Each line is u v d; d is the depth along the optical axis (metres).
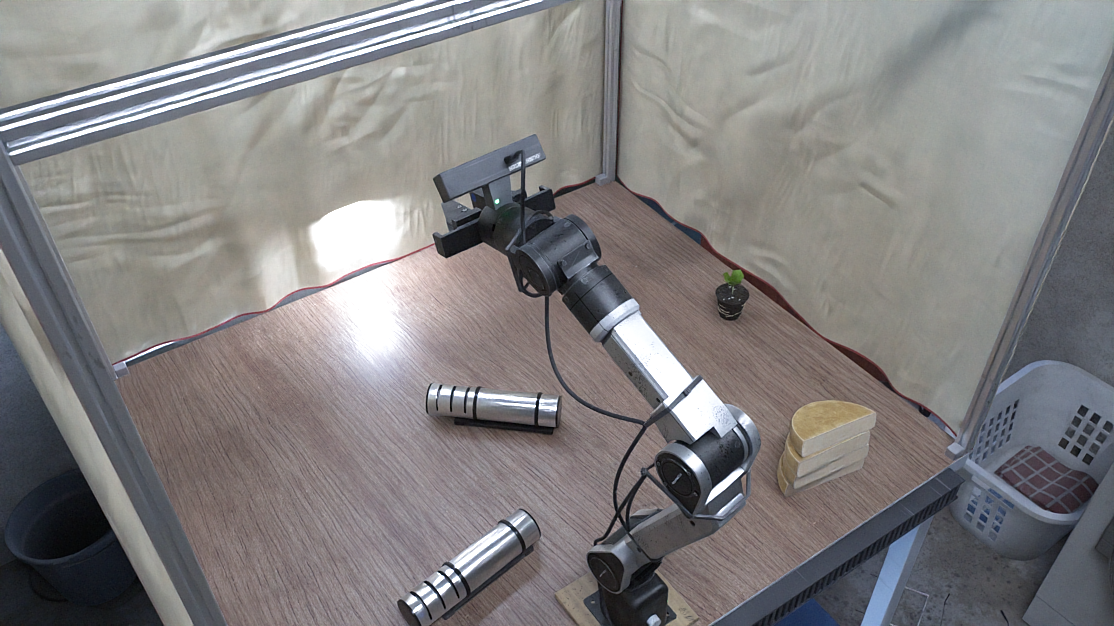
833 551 1.330
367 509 1.397
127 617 2.247
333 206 1.703
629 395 1.559
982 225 1.291
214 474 1.452
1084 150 1.095
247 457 1.476
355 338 1.676
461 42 1.662
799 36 1.450
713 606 1.266
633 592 1.176
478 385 1.583
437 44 1.642
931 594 2.249
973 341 1.386
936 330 1.432
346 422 1.527
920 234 1.403
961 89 1.248
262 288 1.702
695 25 1.633
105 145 1.416
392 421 1.526
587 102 1.905
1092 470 2.471
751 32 1.524
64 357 0.504
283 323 1.710
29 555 2.205
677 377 0.932
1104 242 2.283
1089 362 2.449
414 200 1.786
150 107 0.461
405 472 1.447
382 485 1.430
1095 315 2.381
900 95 1.319
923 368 1.485
